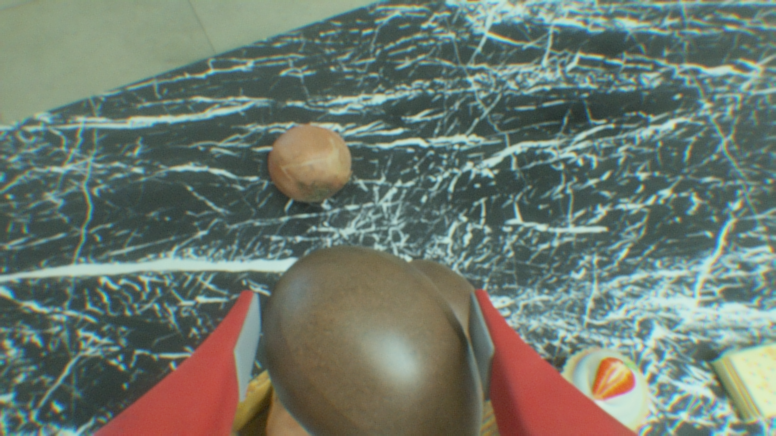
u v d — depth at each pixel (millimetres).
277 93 648
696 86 668
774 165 620
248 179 595
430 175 603
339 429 166
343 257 179
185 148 611
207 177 595
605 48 692
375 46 684
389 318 165
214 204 581
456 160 612
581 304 542
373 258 180
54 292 534
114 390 495
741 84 671
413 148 618
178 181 592
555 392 137
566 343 524
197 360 147
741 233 581
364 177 600
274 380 176
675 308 542
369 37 690
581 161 616
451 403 167
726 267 563
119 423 126
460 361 172
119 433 123
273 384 179
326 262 178
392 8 714
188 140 615
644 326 533
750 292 552
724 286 554
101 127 620
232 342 156
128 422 126
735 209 593
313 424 170
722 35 707
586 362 463
